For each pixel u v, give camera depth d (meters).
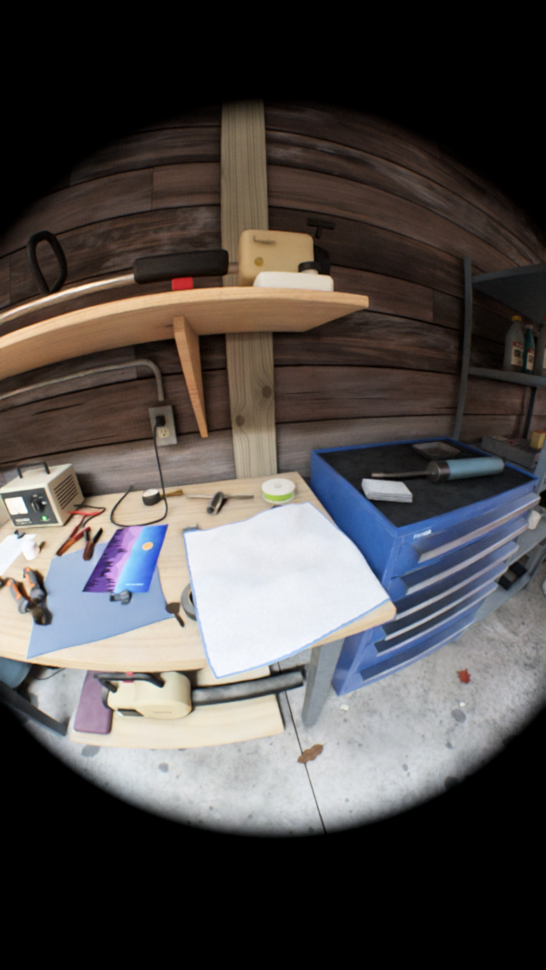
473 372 0.782
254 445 0.774
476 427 1.015
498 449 0.830
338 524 0.651
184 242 0.519
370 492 0.496
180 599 0.340
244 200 0.485
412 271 0.674
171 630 0.305
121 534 0.515
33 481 0.487
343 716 0.720
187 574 0.414
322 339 0.715
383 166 0.493
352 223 0.578
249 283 0.421
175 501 0.663
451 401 0.918
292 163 0.465
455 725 0.565
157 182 0.415
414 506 0.481
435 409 0.912
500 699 0.581
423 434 0.942
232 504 0.644
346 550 0.460
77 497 0.617
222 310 0.369
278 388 0.745
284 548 0.468
